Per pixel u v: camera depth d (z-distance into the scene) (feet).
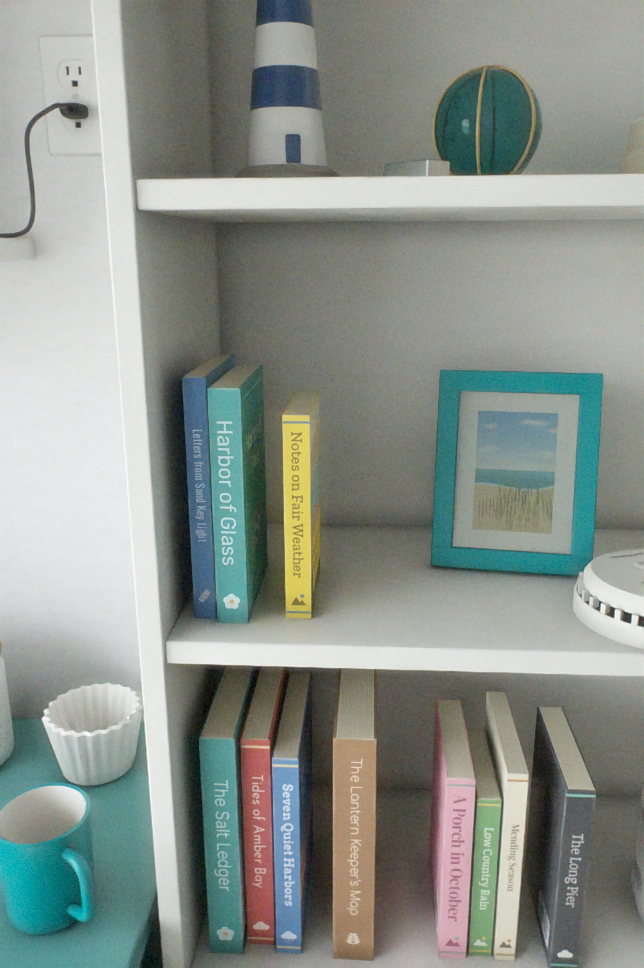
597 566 2.230
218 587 2.148
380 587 2.403
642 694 3.071
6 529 3.152
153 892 2.402
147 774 2.939
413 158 2.598
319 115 2.082
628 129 2.534
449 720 2.576
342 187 1.745
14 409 3.014
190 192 1.768
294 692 2.639
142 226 1.836
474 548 2.505
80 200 2.790
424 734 3.180
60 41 2.636
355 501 2.931
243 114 2.594
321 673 3.134
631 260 2.641
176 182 1.764
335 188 1.746
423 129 2.572
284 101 2.022
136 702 2.959
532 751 3.169
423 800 3.177
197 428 2.058
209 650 2.077
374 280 2.711
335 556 2.647
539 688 3.092
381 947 2.510
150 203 1.780
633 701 3.081
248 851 2.426
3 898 2.380
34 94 2.704
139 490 1.954
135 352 1.861
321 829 3.021
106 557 3.157
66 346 2.935
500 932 2.433
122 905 2.352
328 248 2.692
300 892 2.425
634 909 2.649
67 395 2.986
